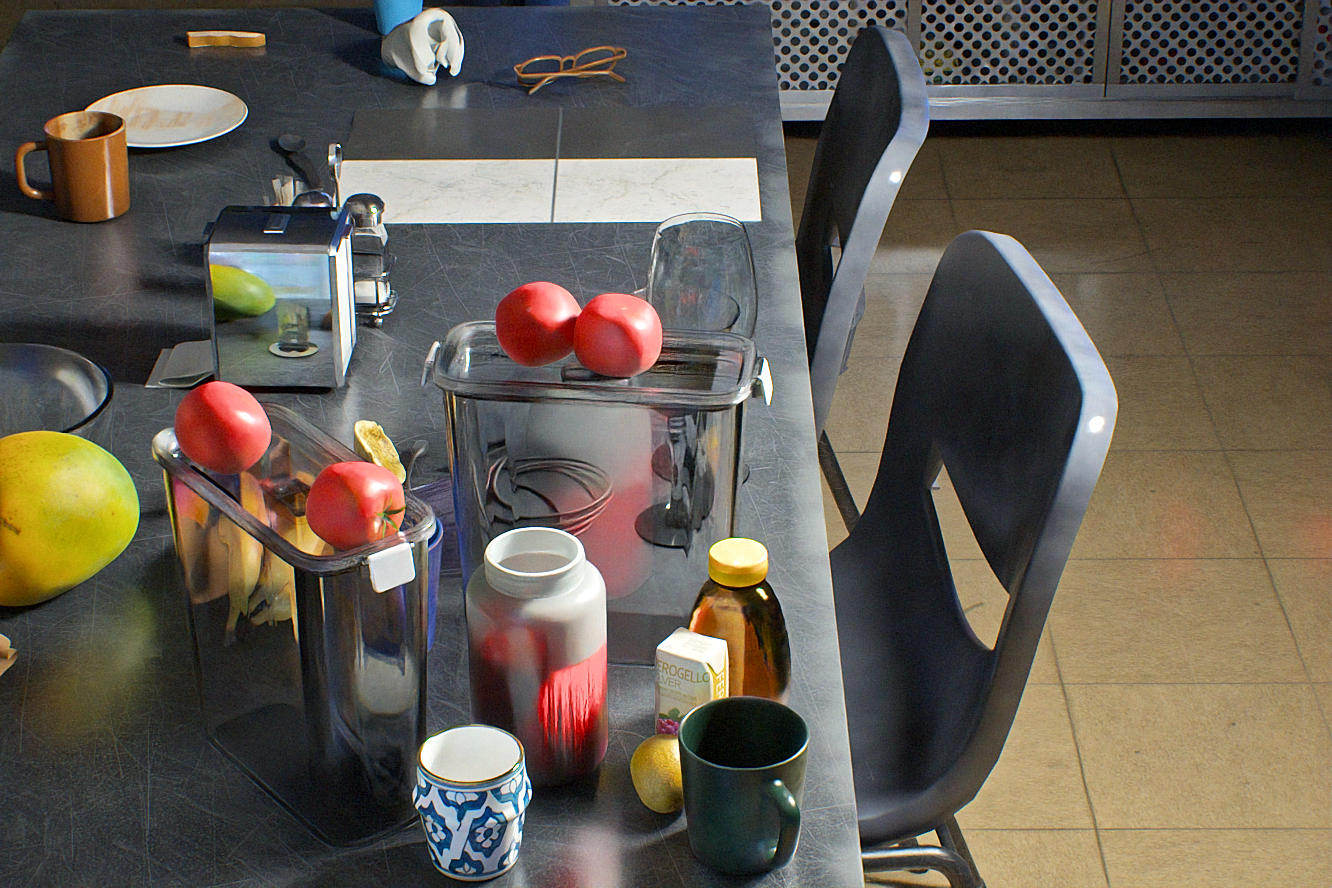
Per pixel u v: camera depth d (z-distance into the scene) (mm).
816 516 2335
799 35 4716
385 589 1821
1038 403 2476
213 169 3006
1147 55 4749
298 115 3142
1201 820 3209
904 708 2596
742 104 3158
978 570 3704
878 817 2442
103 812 1975
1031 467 2461
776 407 2508
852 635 2717
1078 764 3310
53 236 2855
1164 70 4761
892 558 2740
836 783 1997
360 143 3065
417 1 3347
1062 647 3535
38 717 2082
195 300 2717
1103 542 3765
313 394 2539
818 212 3231
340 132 3096
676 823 1957
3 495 2154
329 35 3370
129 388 2553
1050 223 4695
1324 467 3942
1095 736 3361
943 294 2674
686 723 1905
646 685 2112
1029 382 2507
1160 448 3996
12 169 3012
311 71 3264
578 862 1918
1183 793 3256
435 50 3215
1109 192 4808
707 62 3277
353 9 3451
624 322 2013
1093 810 3228
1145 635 3558
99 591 2240
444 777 1927
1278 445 4001
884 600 2725
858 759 2545
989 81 4854
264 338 2514
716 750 1938
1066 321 2487
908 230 4676
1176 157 4942
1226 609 3612
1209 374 4199
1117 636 3557
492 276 2759
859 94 3145
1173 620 3589
